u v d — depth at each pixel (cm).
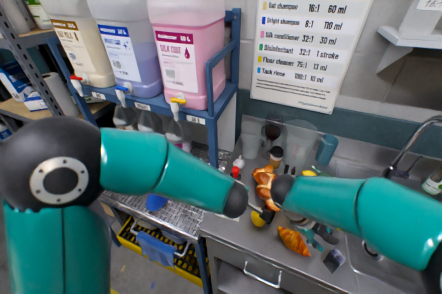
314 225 43.3
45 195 16.0
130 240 142.9
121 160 20.2
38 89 90.3
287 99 94.7
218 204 32.0
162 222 88.0
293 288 71.2
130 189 21.5
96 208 21.3
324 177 30.0
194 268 139.9
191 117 76.3
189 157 28.1
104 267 21.9
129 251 149.2
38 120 18.1
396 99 78.2
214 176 31.0
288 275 67.0
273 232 70.4
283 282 71.6
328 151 90.0
